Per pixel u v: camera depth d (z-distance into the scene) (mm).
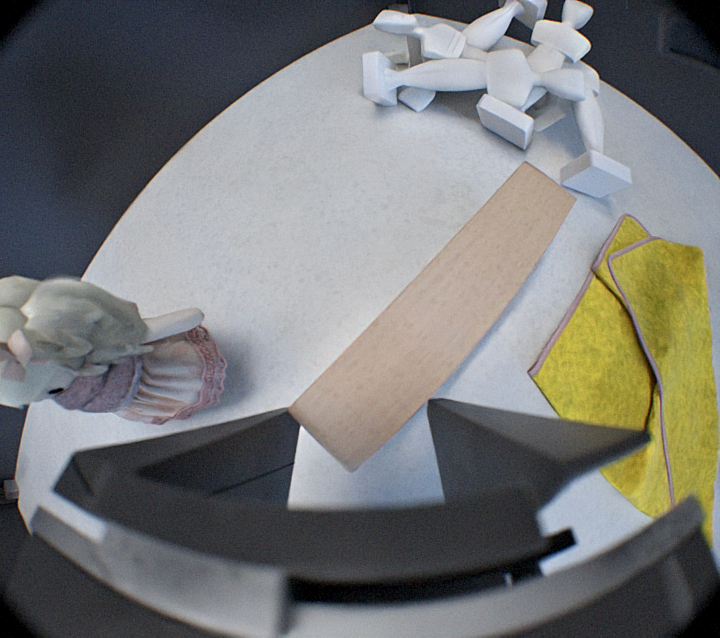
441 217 196
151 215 246
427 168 209
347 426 101
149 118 208
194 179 248
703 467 98
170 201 246
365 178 214
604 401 143
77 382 76
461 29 289
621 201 179
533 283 175
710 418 108
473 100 229
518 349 166
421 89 210
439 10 294
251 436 72
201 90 234
